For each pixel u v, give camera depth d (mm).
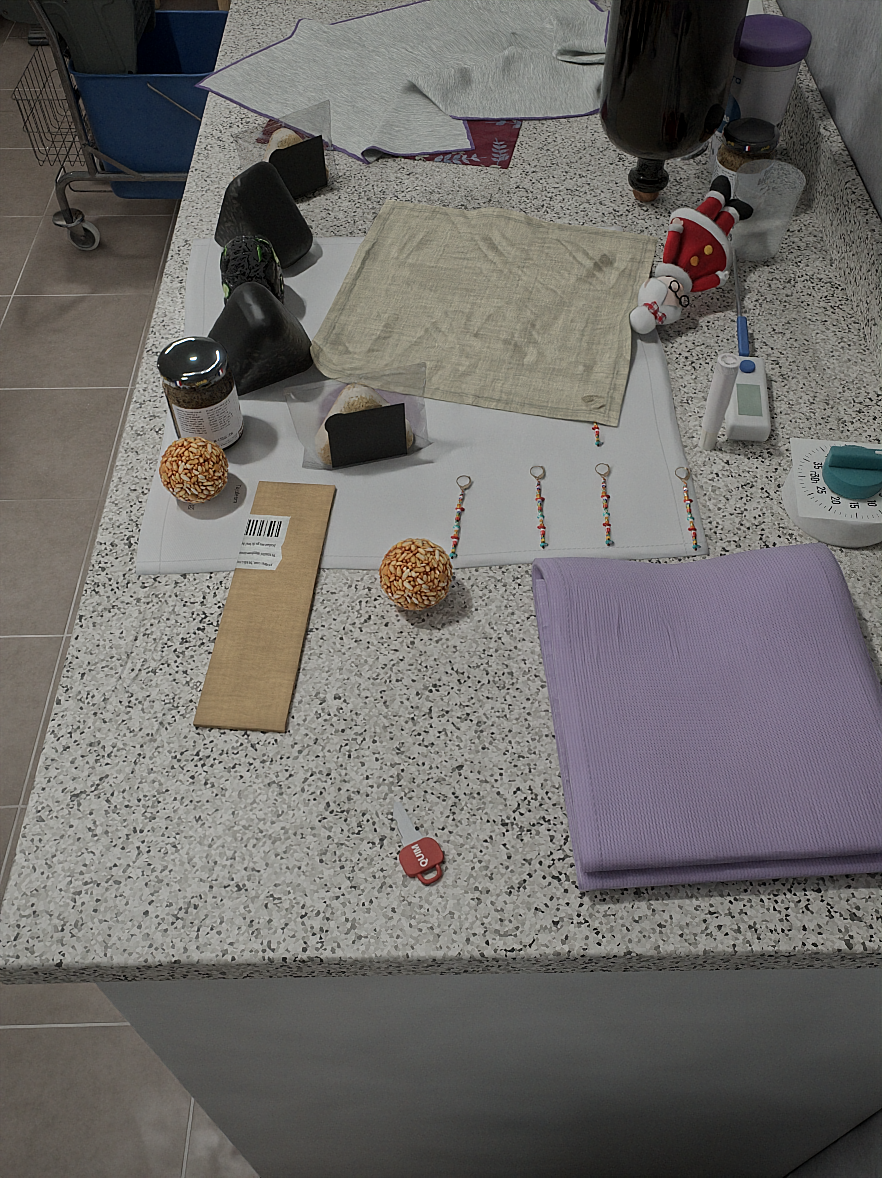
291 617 685
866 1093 848
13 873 581
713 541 728
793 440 752
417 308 892
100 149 2331
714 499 753
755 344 860
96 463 2052
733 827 568
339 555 722
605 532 733
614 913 564
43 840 593
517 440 792
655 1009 661
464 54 1150
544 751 626
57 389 2189
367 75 1148
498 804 604
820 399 818
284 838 592
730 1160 1078
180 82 2197
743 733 603
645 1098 855
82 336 2297
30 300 2379
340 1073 776
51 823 600
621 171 1027
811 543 692
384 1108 870
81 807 606
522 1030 694
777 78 922
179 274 928
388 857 585
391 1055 739
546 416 806
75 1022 1396
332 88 1124
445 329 874
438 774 617
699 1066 775
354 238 959
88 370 2226
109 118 2263
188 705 648
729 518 741
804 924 559
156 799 608
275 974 566
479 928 559
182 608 695
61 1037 1385
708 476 767
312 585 701
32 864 584
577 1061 759
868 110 894
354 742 631
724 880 563
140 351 2265
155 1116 1325
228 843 591
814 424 800
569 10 1244
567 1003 649
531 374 837
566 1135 968
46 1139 1310
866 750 590
